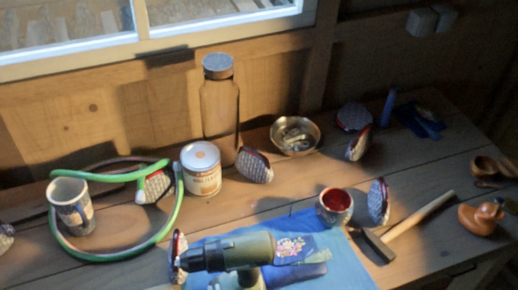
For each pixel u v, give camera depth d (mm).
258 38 1152
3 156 1162
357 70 1431
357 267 1059
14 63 973
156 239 1078
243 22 1118
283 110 1434
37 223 1114
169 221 1110
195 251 834
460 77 1661
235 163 1230
